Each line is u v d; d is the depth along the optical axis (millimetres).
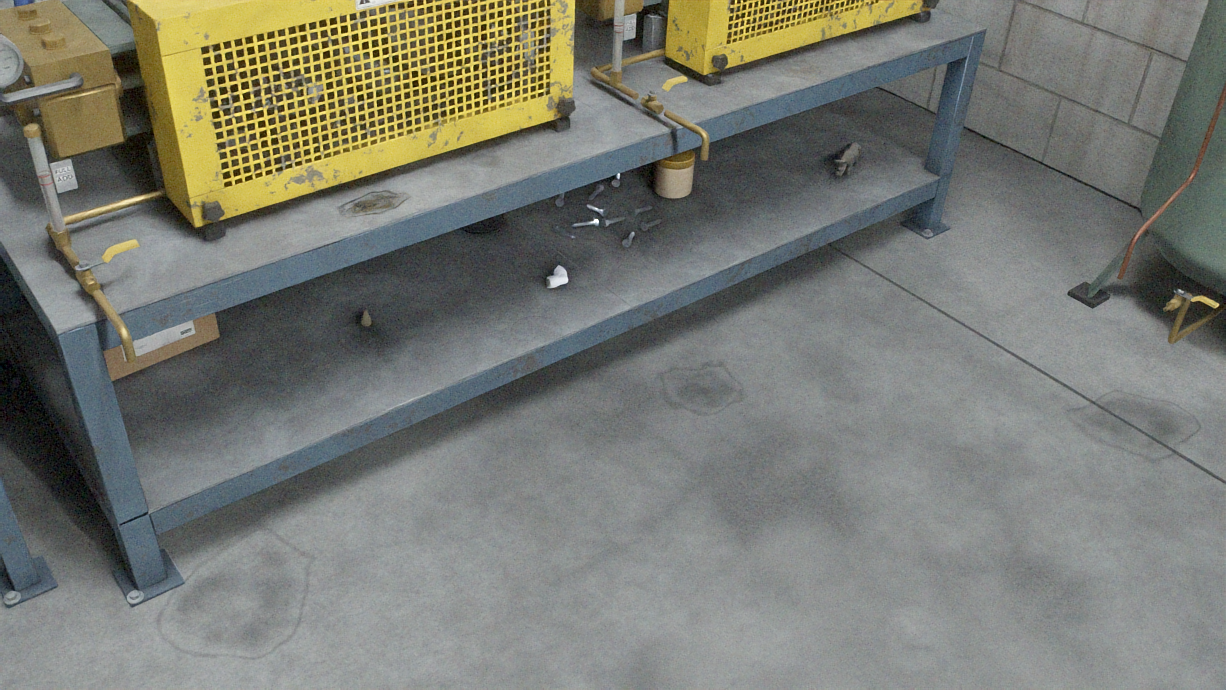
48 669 1645
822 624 1775
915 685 1686
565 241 2365
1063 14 2882
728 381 2264
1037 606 1818
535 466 2043
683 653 1720
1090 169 2977
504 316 2140
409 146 1798
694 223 2445
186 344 2010
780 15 2194
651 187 2567
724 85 2161
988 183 2991
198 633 1712
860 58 2300
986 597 1831
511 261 2295
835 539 1924
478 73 1895
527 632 1741
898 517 1972
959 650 1742
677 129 2011
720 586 1831
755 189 2579
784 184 2604
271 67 1642
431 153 1832
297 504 1942
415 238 1759
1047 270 2650
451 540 1890
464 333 2091
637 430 2133
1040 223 2829
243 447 1819
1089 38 2848
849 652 1732
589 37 2332
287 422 1872
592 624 1759
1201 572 1889
